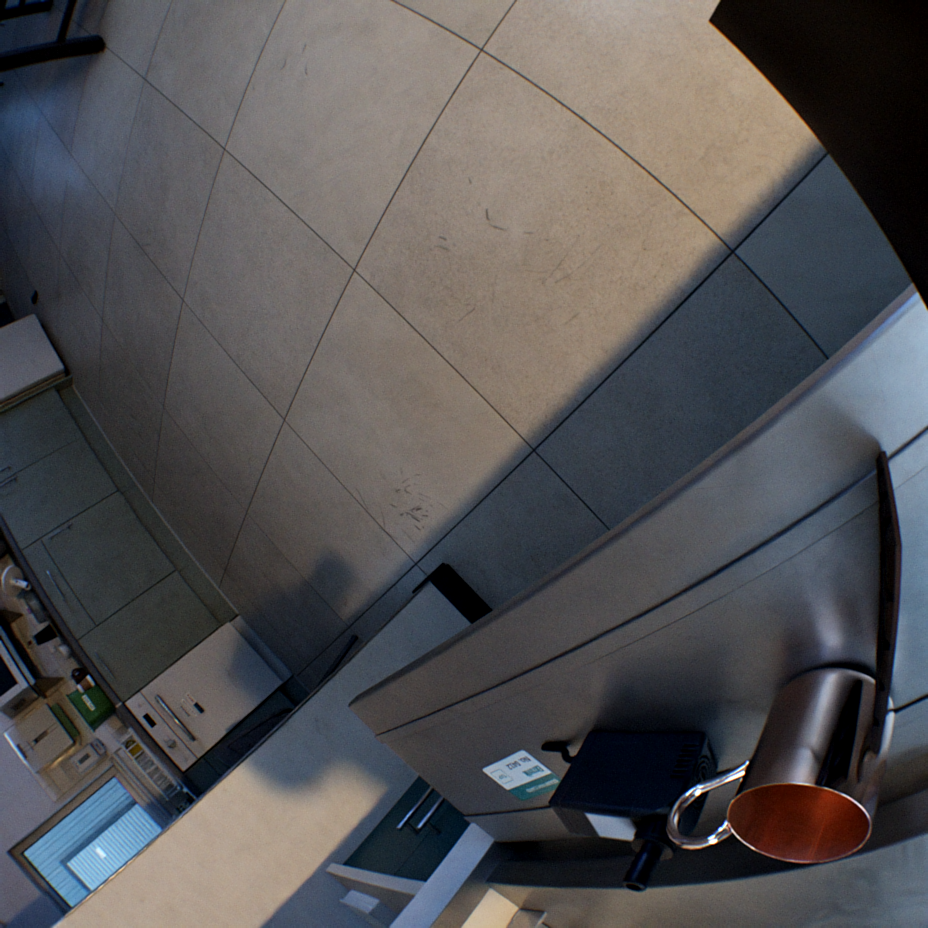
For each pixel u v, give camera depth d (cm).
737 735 31.1
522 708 42.0
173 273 186.3
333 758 122.9
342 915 99.6
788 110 70.2
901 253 5.3
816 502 22.5
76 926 66.0
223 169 148.1
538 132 97.7
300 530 212.1
